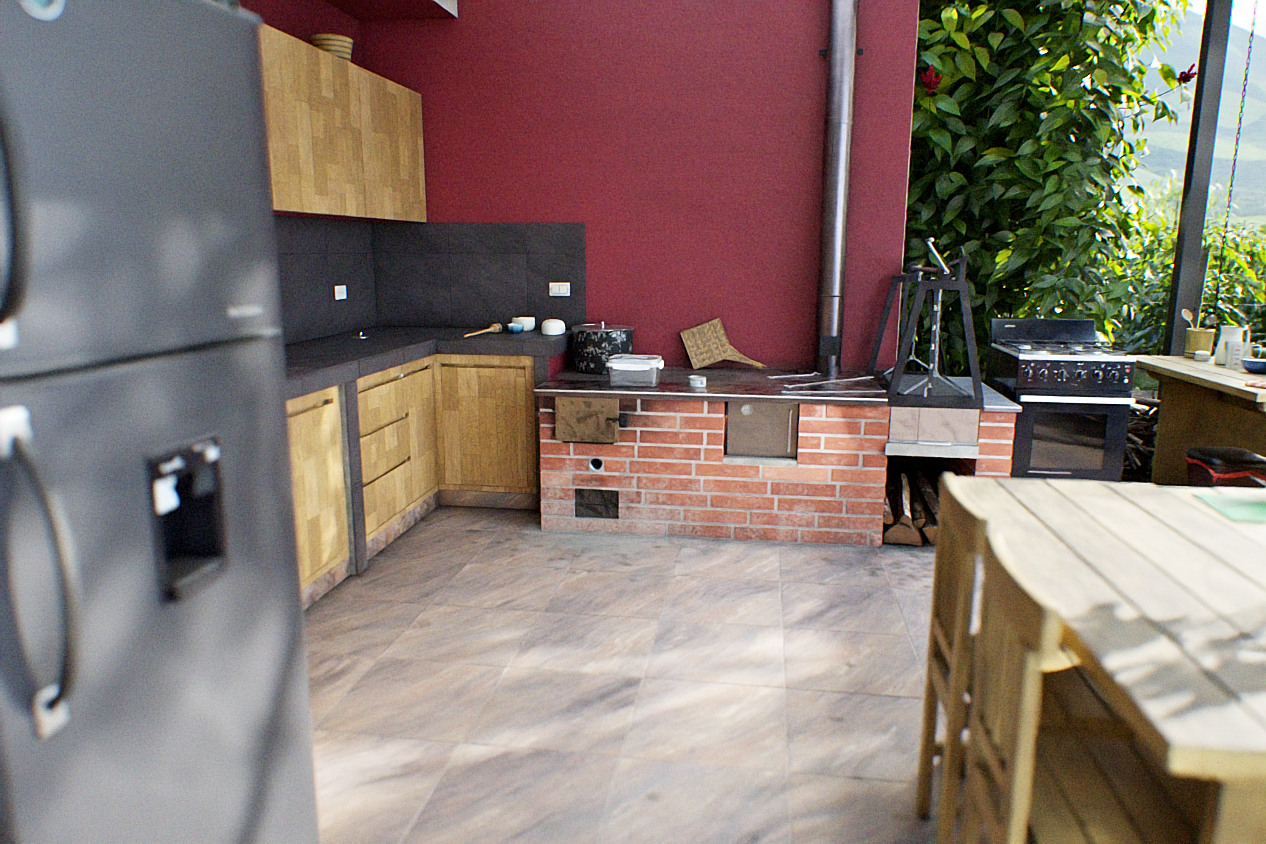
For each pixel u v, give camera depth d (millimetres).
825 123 4362
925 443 3820
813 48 4447
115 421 1182
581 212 4781
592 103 4660
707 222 4693
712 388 4105
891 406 3853
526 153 4763
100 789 1185
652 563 3788
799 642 3032
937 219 5797
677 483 4064
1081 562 1643
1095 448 4236
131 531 1219
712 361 4739
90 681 1160
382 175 4326
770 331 4756
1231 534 1810
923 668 2848
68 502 1113
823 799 2167
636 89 4613
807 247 4642
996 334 4506
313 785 1780
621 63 4599
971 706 1613
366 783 2223
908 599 3410
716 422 3981
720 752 2367
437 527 4266
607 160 4707
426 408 4395
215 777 1426
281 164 3426
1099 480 4072
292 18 4086
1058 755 1576
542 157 4755
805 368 4767
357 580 3579
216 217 1386
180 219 1297
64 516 1046
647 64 4581
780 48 4470
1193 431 4731
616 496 4143
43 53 1049
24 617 1059
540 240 4836
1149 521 1895
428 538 4100
